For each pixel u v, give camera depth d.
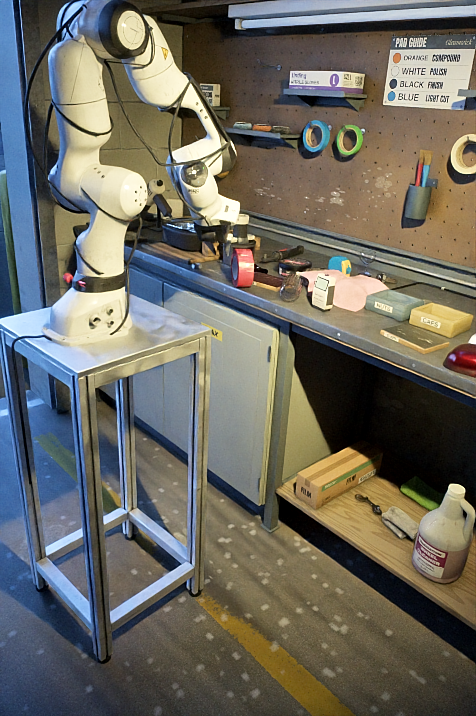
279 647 1.671
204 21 2.456
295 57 2.157
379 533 1.849
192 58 2.576
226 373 2.028
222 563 1.964
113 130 2.557
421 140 1.871
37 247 2.501
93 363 1.234
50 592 1.810
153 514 2.174
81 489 1.344
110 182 1.220
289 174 2.327
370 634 1.727
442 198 1.869
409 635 1.730
